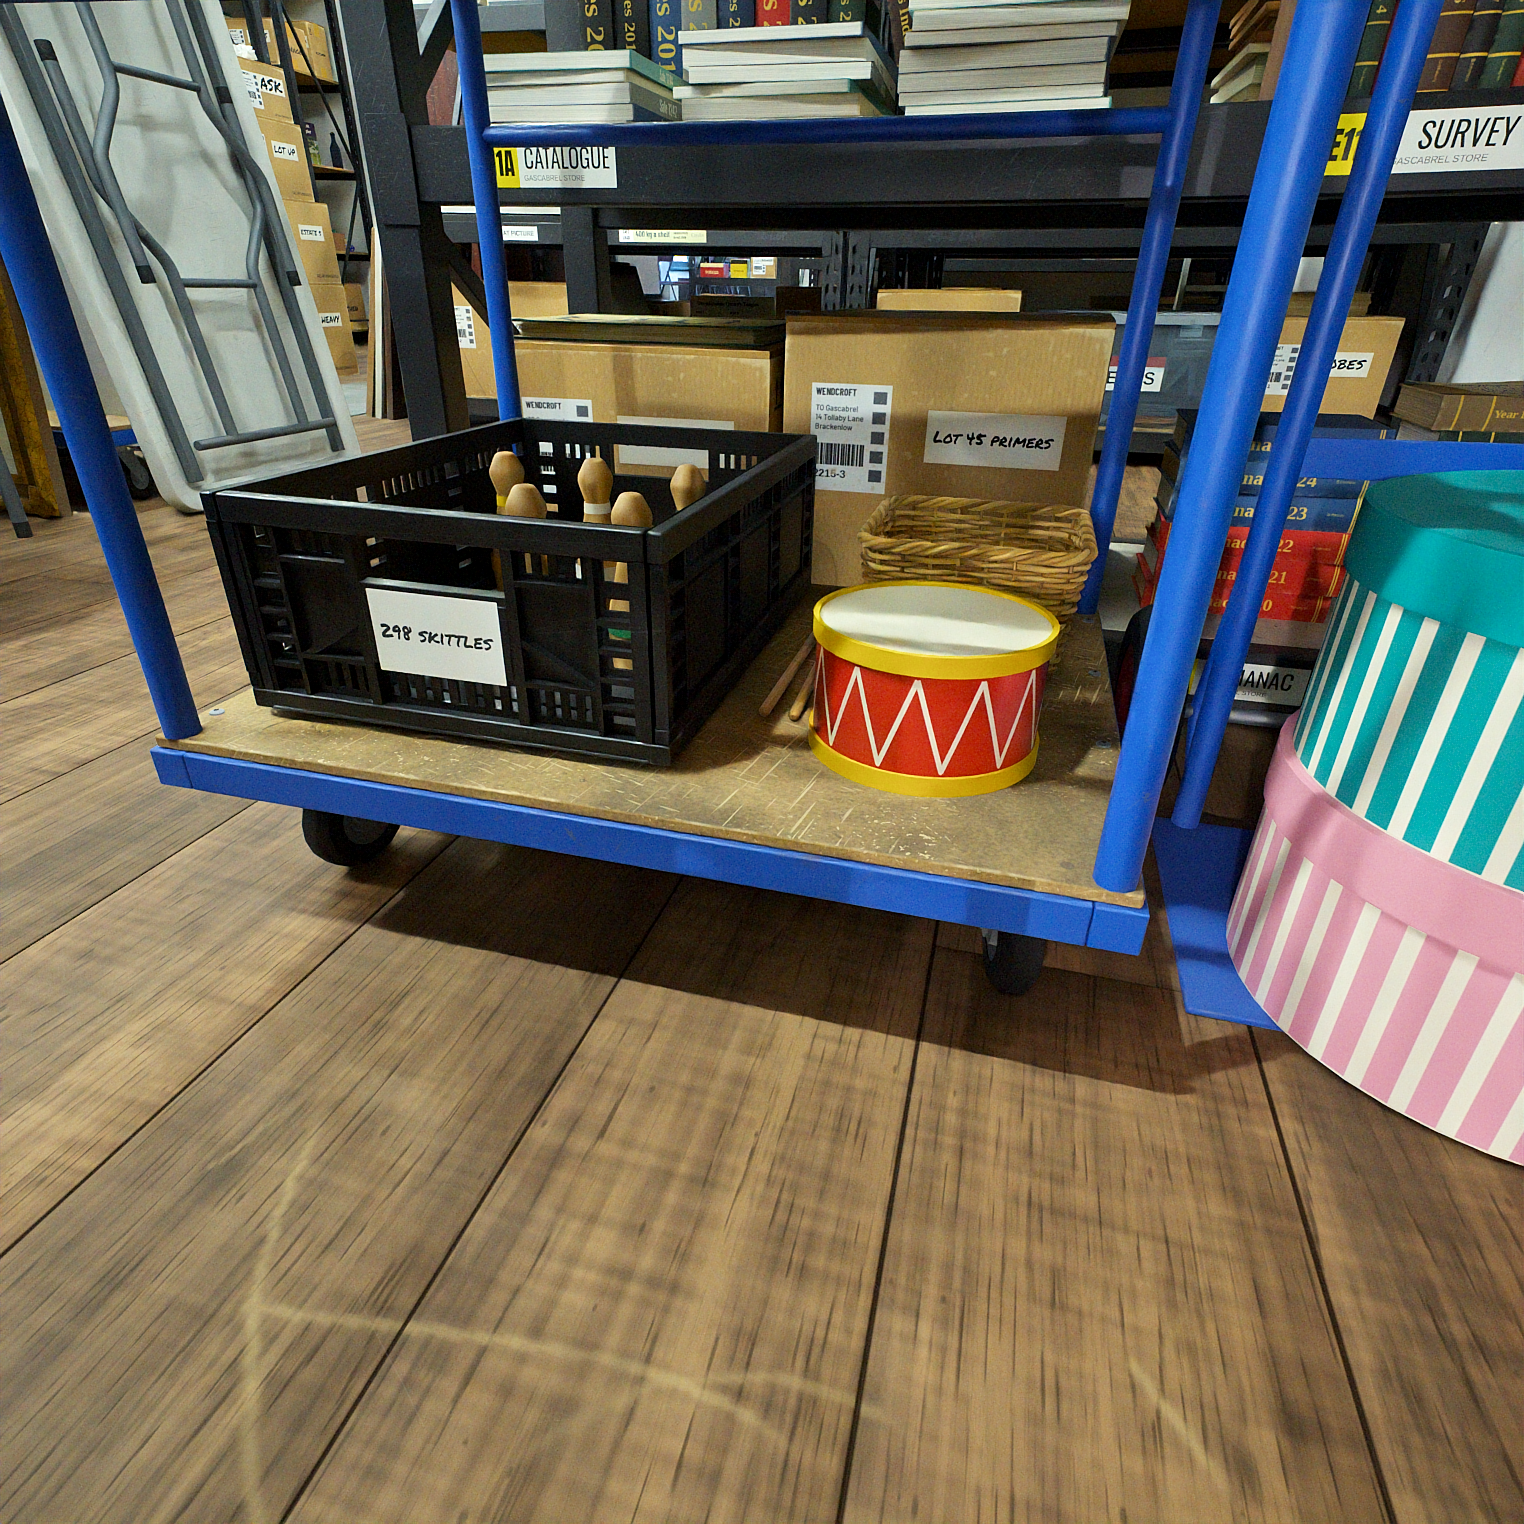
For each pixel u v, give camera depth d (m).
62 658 1.256
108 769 0.981
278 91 4.205
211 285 2.006
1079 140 0.899
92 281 1.785
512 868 0.827
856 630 0.621
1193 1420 0.436
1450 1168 0.563
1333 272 0.666
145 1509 0.402
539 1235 0.511
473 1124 0.577
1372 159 0.632
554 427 0.991
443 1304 0.477
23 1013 0.660
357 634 0.662
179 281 1.929
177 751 0.679
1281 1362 0.460
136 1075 0.610
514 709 0.707
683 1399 0.439
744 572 0.749
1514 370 2.161
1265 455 1.088
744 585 0.755
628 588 0.578
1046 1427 0.432
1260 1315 0.480
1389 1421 0.439
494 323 1.000
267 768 0.659
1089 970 0.716
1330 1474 0.419
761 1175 0.547
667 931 0.750
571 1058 0.627
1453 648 0.508
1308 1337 0.471
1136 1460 0.421
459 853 0.848
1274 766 0.671
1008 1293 0.487
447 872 0.820
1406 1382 0.454
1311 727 0.628
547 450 1.252
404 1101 0.593
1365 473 0.721
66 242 1.749
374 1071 0.615
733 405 1.167
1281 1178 0.553
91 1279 0.490
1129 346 0.850
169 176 1.964
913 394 1.101
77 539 1.802
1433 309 2.389
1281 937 0.648
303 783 0.654
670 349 1.156
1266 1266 0.504
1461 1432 0.436
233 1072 0.613
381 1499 0.404
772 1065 0.623
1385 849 0.555
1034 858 0.551
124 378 1.847
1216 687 0.817
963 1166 0.555
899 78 0.990
